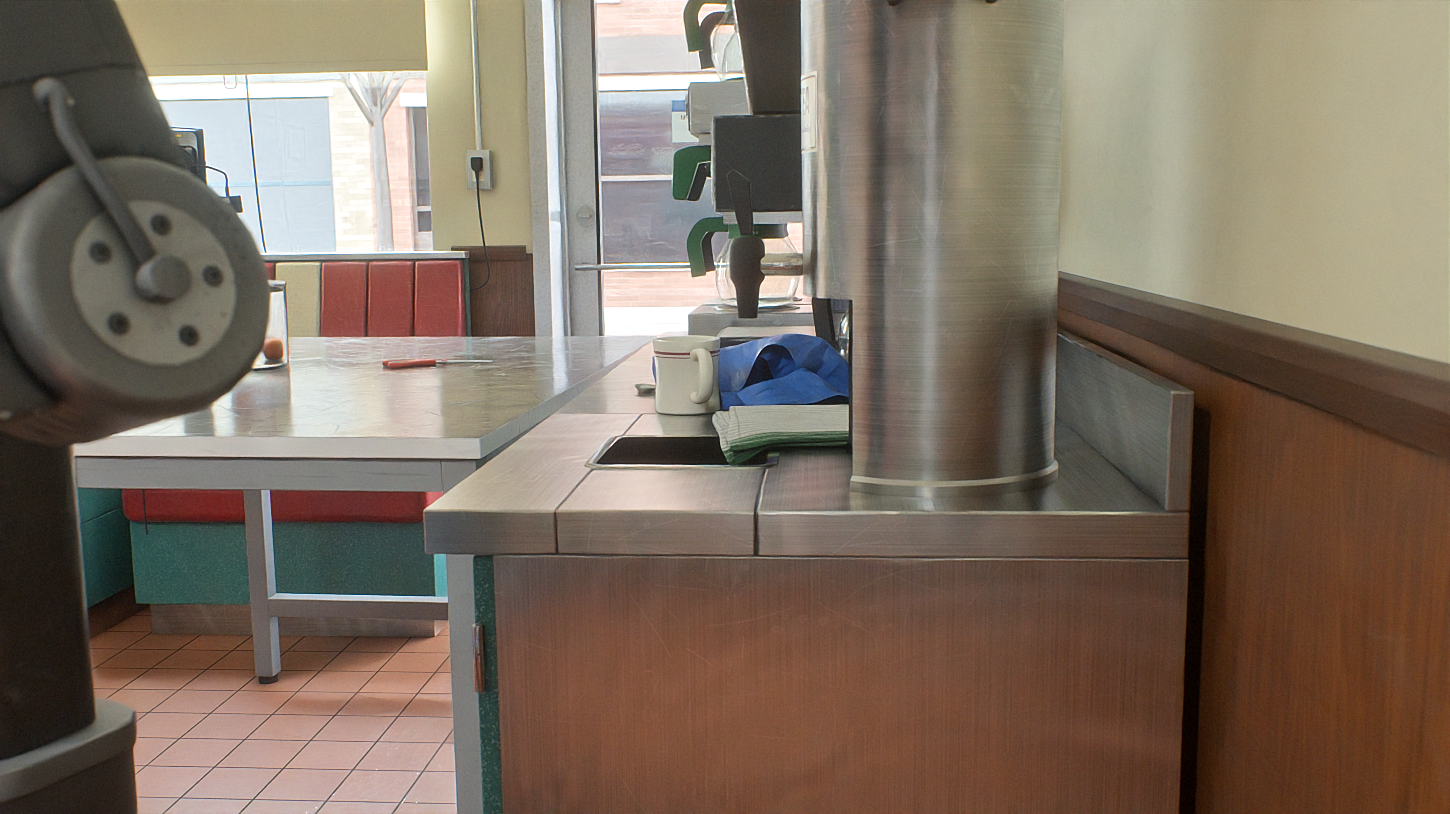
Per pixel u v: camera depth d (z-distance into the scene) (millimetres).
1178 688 1104
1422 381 670
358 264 3944
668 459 1481
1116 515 1087
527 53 3919
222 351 472
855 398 1171
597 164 4162
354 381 2352
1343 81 814
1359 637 791
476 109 3939
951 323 1133
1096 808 1124
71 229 438
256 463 1778
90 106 461
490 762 1173
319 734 3016
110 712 743
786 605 1119
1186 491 1080
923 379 1141
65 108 444
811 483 1219
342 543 3645
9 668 678
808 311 2376
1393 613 744
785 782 1142
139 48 3957
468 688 1789
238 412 1987
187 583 3697
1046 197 1160
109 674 3436
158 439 1779
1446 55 679
